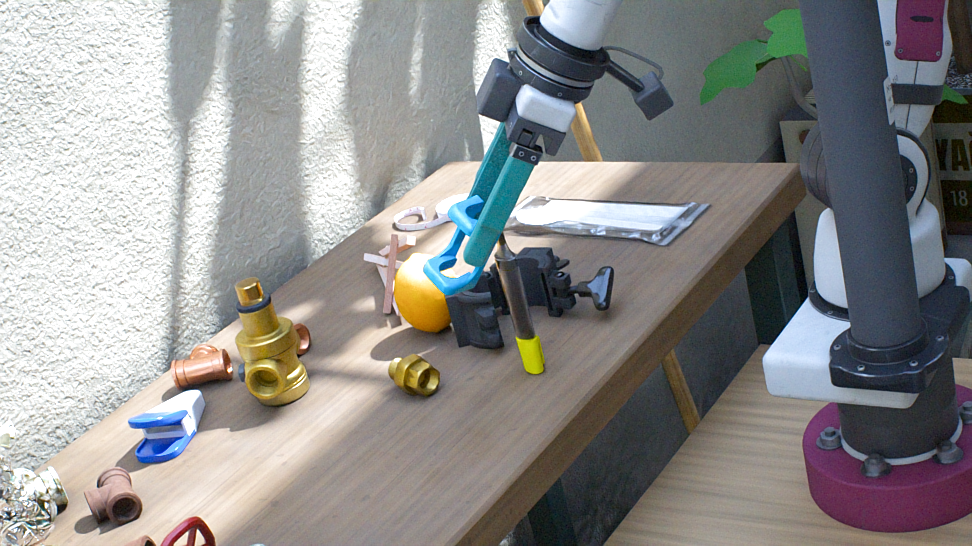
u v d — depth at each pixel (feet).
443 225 5.096
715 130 7.729
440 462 3.636
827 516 3.906
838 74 3.081
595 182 5.115
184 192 4.675
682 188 4.871
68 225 4.296
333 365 4.292
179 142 4.648
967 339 7.106
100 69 4.368
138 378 4.546
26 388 4.191
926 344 3.370
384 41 5.464
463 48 5.870
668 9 7.256
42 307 4.229
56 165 4.249
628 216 4.722
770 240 4.812
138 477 3.945
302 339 4.444
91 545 3.667
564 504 6.153
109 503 3.692
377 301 4.638
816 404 4.437
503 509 3.462
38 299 4.216
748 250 4.505
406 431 3.823
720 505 4.083
